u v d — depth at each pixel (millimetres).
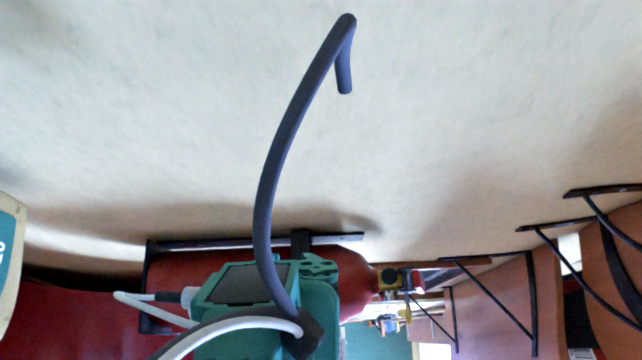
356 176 332
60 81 191
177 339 74
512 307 797
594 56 176
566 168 329
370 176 333
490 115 241
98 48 171
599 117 238
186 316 476
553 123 250
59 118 226
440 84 209
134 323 721
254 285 127
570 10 147
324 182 343
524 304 735
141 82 199
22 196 358
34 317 728
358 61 190
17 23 145
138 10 152
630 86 202
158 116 232
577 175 347
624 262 478
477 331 1019
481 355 971
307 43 177
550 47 175
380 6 157
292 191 362
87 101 212
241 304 116
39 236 523
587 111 231
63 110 218
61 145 260
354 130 255
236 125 244
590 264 557
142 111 226
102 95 208
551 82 204
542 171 334
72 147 264
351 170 319
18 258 300
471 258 737
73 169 300
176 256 507
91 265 734
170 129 247
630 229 466
